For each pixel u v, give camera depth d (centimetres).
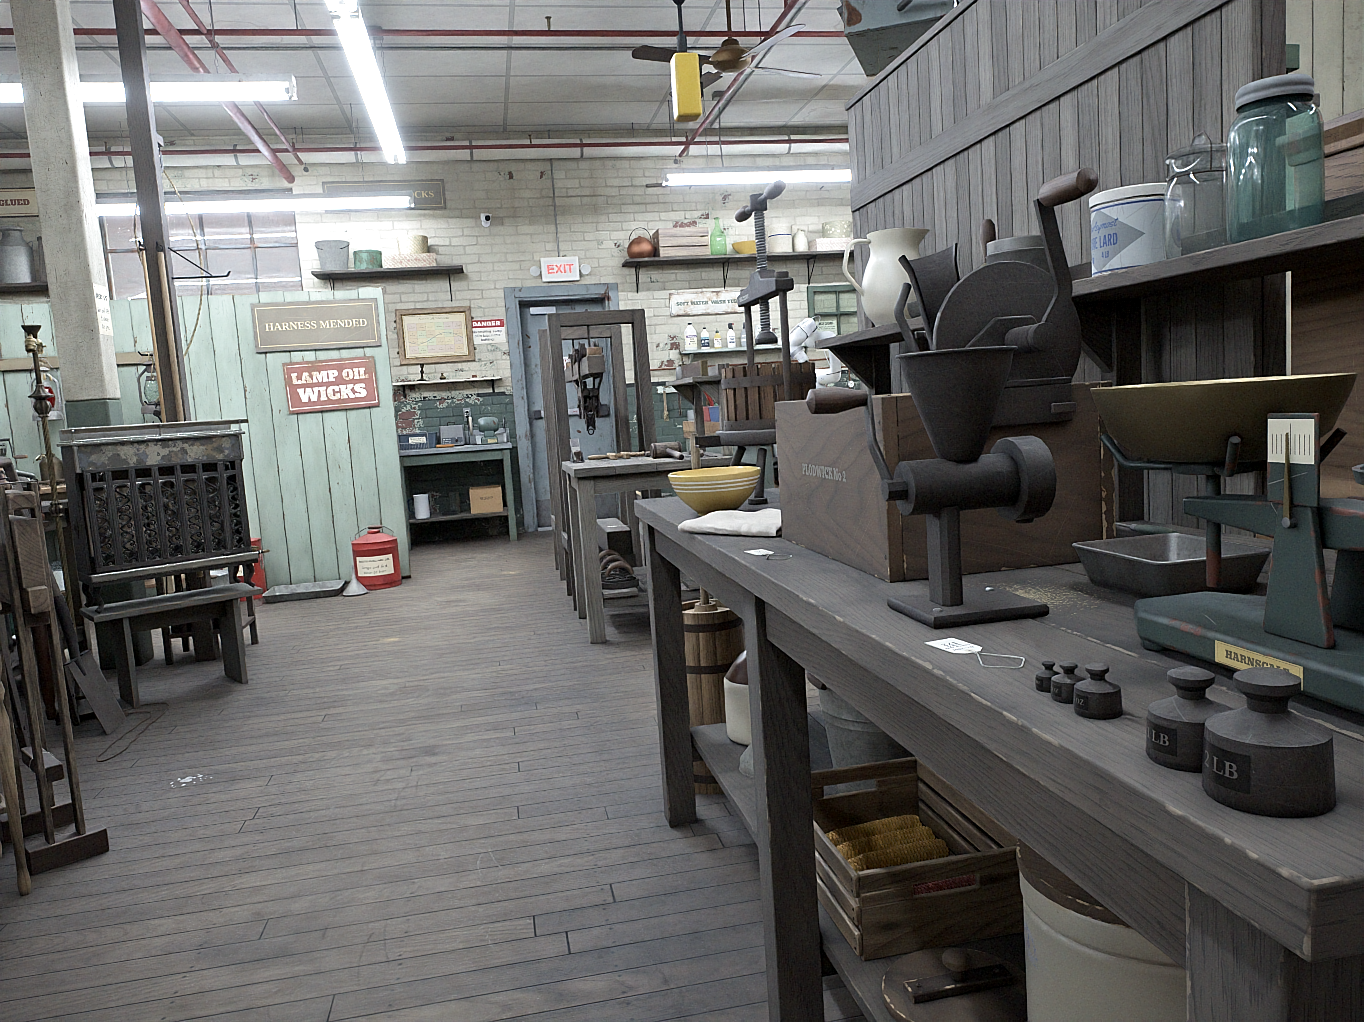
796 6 609.8
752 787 207.8
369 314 635.3
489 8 581.5
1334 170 118.9
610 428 896.1
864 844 168.0
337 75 675.1
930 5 377.4
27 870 230.5
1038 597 104.3
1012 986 130.8
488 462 858.1
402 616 530.1
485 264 842.1
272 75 504.4
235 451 404.0
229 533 401.7
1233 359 137.9
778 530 164.9
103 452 373.0
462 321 841.7
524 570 657.8
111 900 224.4
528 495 865.6
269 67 651.7
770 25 638.0
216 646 460.1
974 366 92.2
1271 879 45.7
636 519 616.5
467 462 854.8
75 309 435.5
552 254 852.2
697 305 879.4
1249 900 47.2
